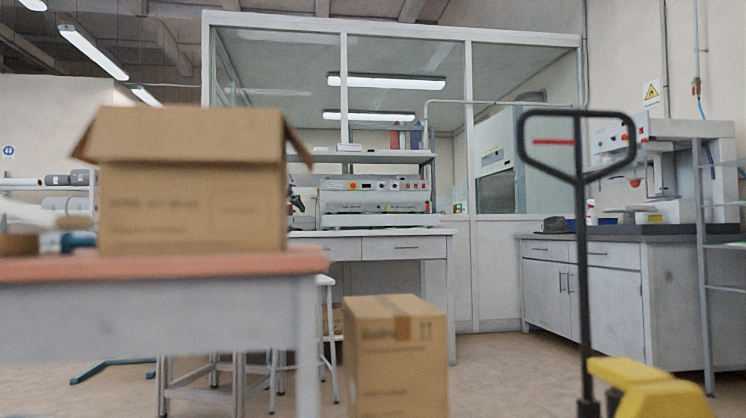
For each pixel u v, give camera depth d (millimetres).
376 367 1057
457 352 2762
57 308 751
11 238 835
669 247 2105
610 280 2321
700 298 2119
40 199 5319
